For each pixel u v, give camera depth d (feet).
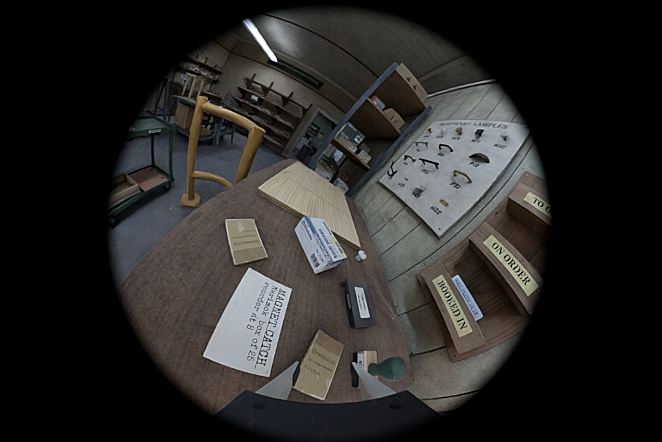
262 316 0.399
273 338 0.359
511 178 0.437
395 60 2.647
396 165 2.238
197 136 1.787
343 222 1.462
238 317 0.336
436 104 1.727
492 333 0.264
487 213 0.652
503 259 0.353
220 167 4.955
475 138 0.803
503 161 0.485
